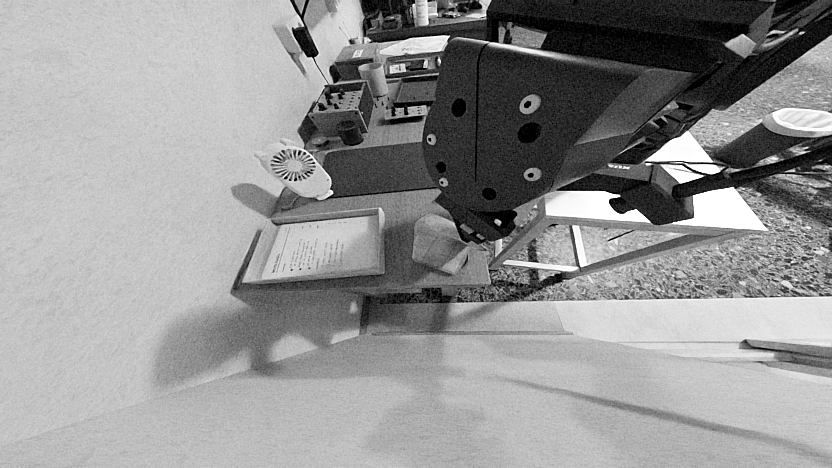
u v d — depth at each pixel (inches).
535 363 15.96
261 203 17.71
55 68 8.36
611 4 2.37
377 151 21.31
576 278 39.54
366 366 15.78
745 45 2.11
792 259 37.88
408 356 18.94
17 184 7.42
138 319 10.10
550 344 24.09
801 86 66.79
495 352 20.14
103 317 9.07
